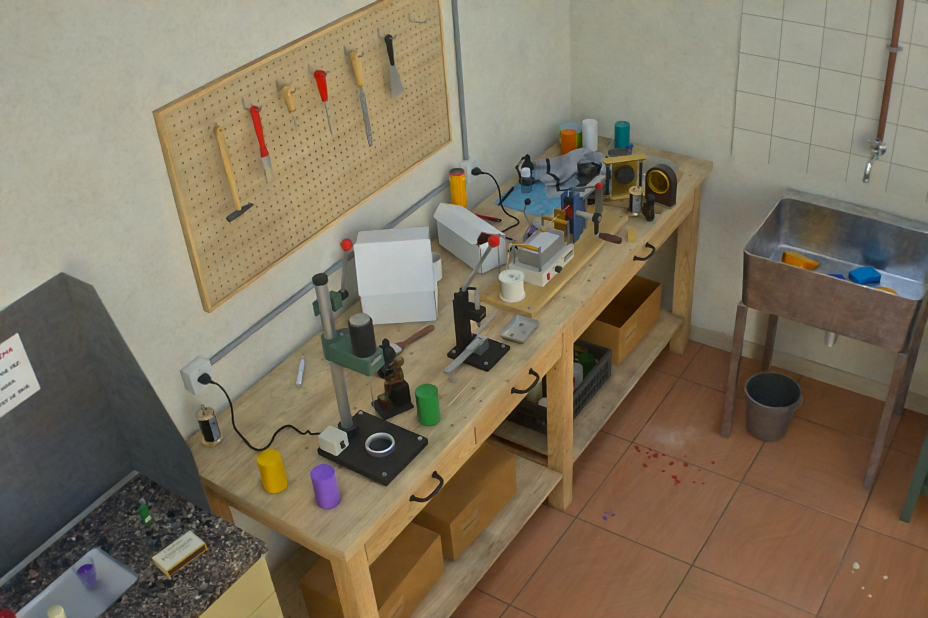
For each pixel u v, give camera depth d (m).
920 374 3.606
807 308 3.145
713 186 3.725
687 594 3.087
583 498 3.478
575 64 3.792
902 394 3.626
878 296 2.955
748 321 3.967
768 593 3.056
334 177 2.756
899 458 3.495
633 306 4.050
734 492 3.440
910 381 3.588
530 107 3.634
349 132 2.753
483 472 3.097
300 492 2.361
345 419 2.448
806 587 3.059
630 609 3.059
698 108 3.581
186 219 2.319
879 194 3.329
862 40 3.066
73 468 2.254
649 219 3.287
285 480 2.368
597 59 3.721
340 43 2.606
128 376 2.146
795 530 3.264
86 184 2.066
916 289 3.266
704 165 3.608
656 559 3.219
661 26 3.485
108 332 2.087
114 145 2.099
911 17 2.925
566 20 3.675
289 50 2.444
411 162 3.054
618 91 3.745
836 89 3.214
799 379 3.919
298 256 2.756
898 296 2.911
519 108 3.567
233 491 2.377
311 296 2.859
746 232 3.747
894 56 3.003
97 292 2.179
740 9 3.270
